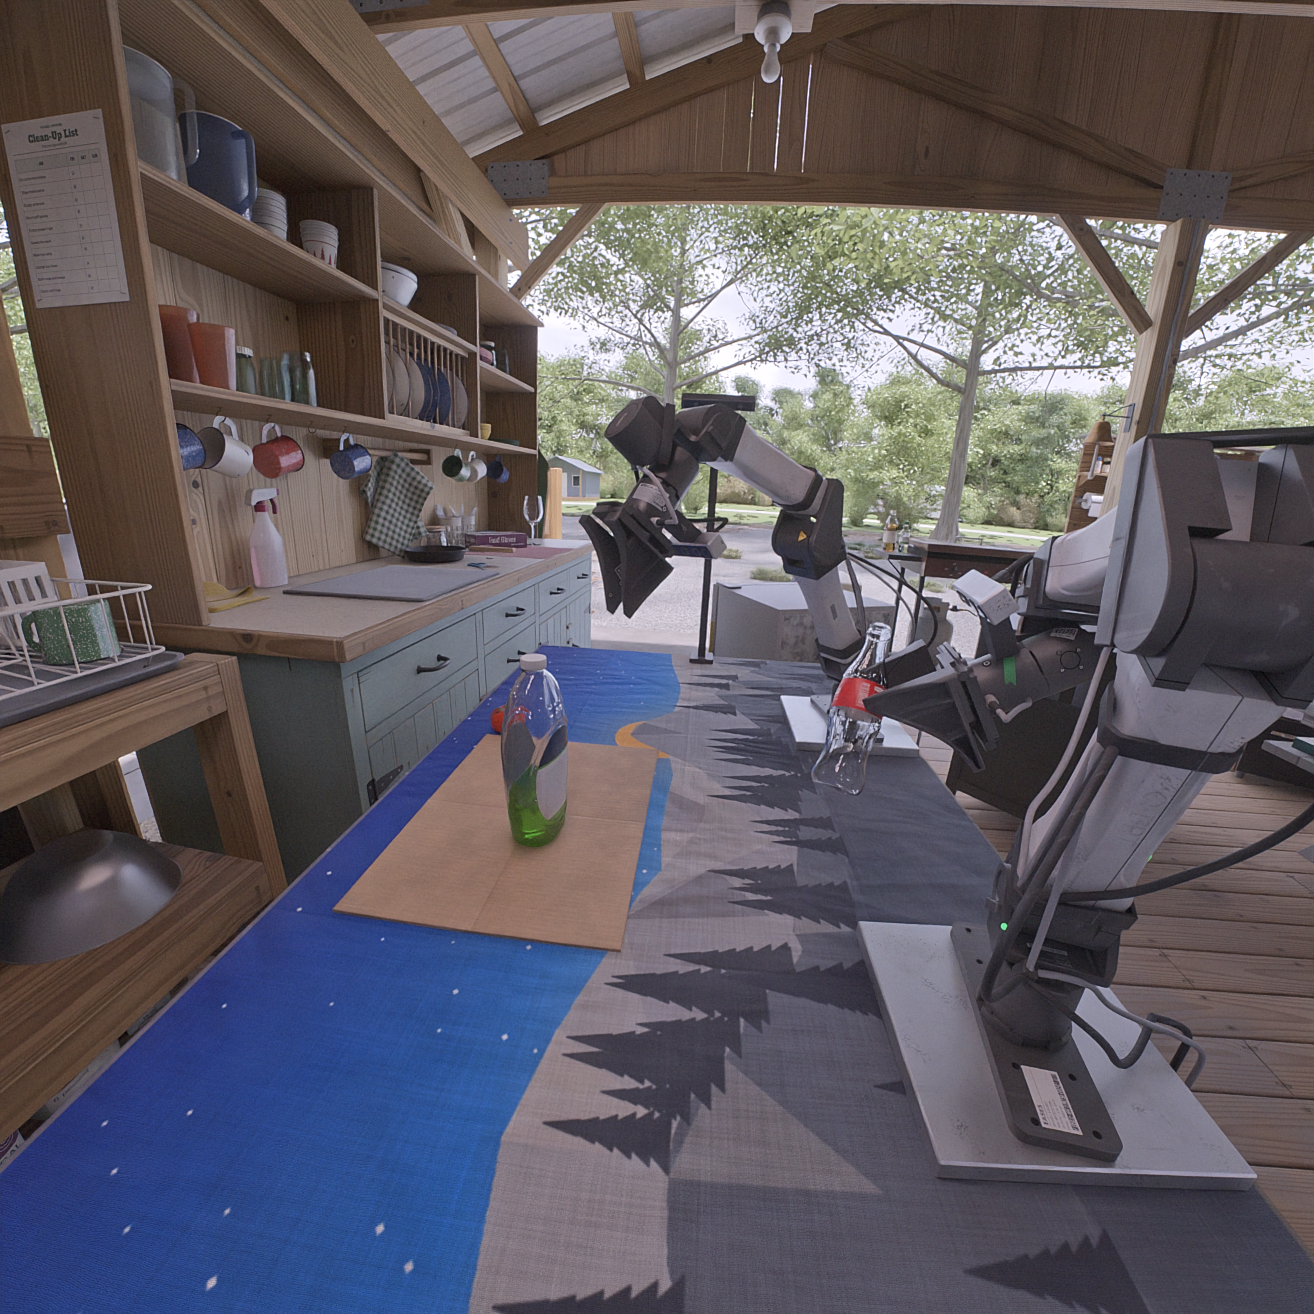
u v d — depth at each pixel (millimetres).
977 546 3269
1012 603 430
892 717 492
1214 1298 254
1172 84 2194
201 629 959
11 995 630
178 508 902
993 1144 320
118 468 895
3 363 844
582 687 1155
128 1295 240
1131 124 2263
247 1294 246
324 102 1618
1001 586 431
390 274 1455
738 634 1865
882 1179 315
